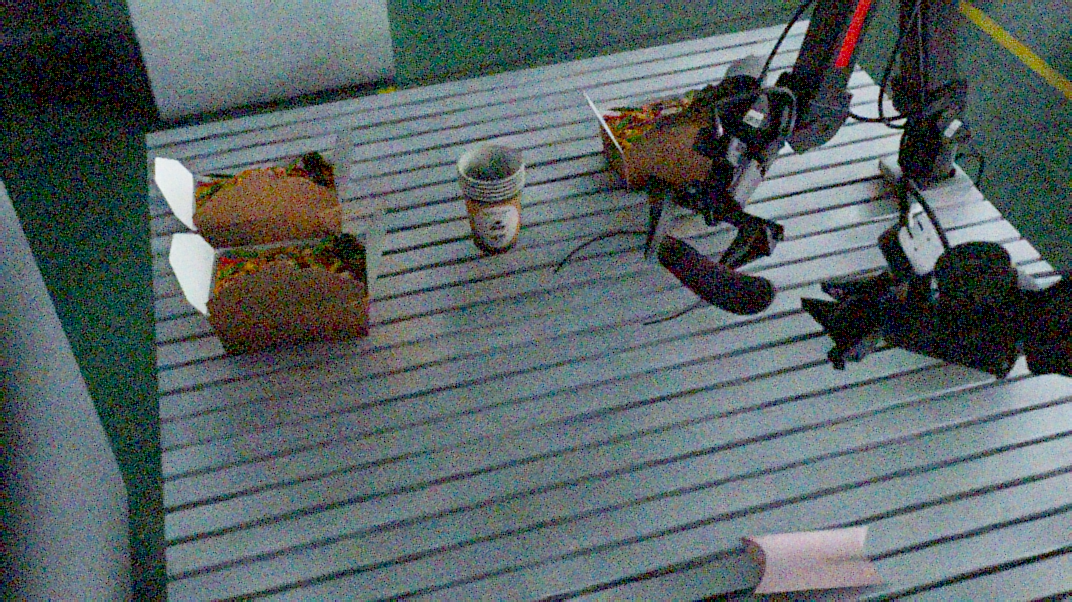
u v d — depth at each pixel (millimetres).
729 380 1281
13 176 3072
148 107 3302
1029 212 2808
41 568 1509
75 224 2908
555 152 1615
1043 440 1211
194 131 1686
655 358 1308
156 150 1653
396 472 1199
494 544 1127
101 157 3124
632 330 1343
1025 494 1150
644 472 1187
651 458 1200
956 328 1007
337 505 1179
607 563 1106
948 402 1244
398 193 1557
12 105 3334
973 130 3072
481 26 3583
